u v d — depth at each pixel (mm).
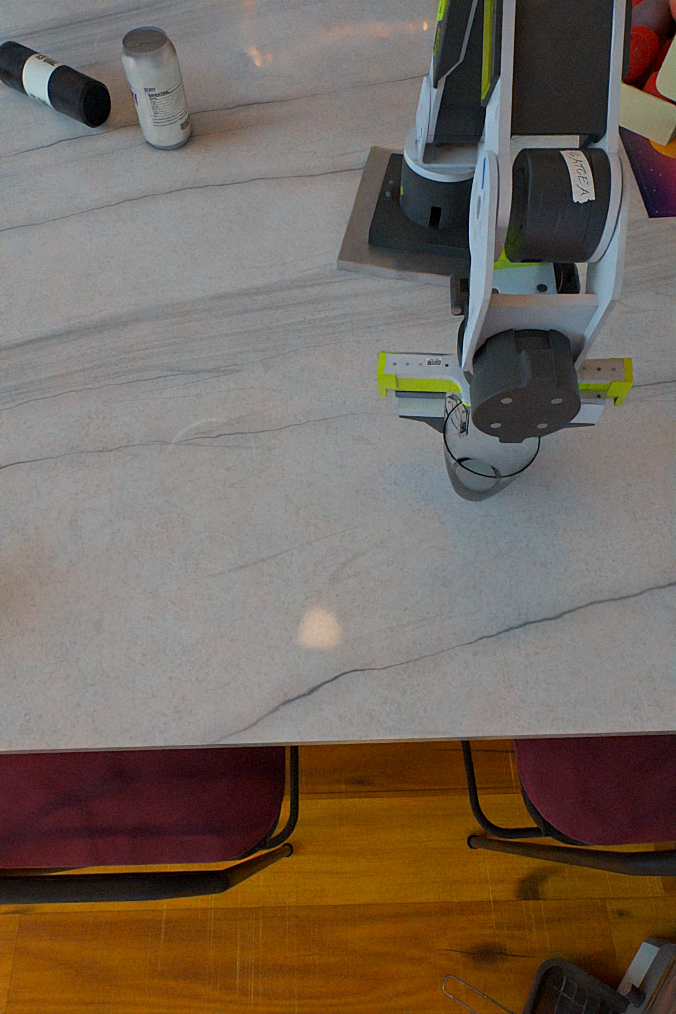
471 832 1247
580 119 325
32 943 1187
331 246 765
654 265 738
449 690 535
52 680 548
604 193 320
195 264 758
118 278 752
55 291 746
